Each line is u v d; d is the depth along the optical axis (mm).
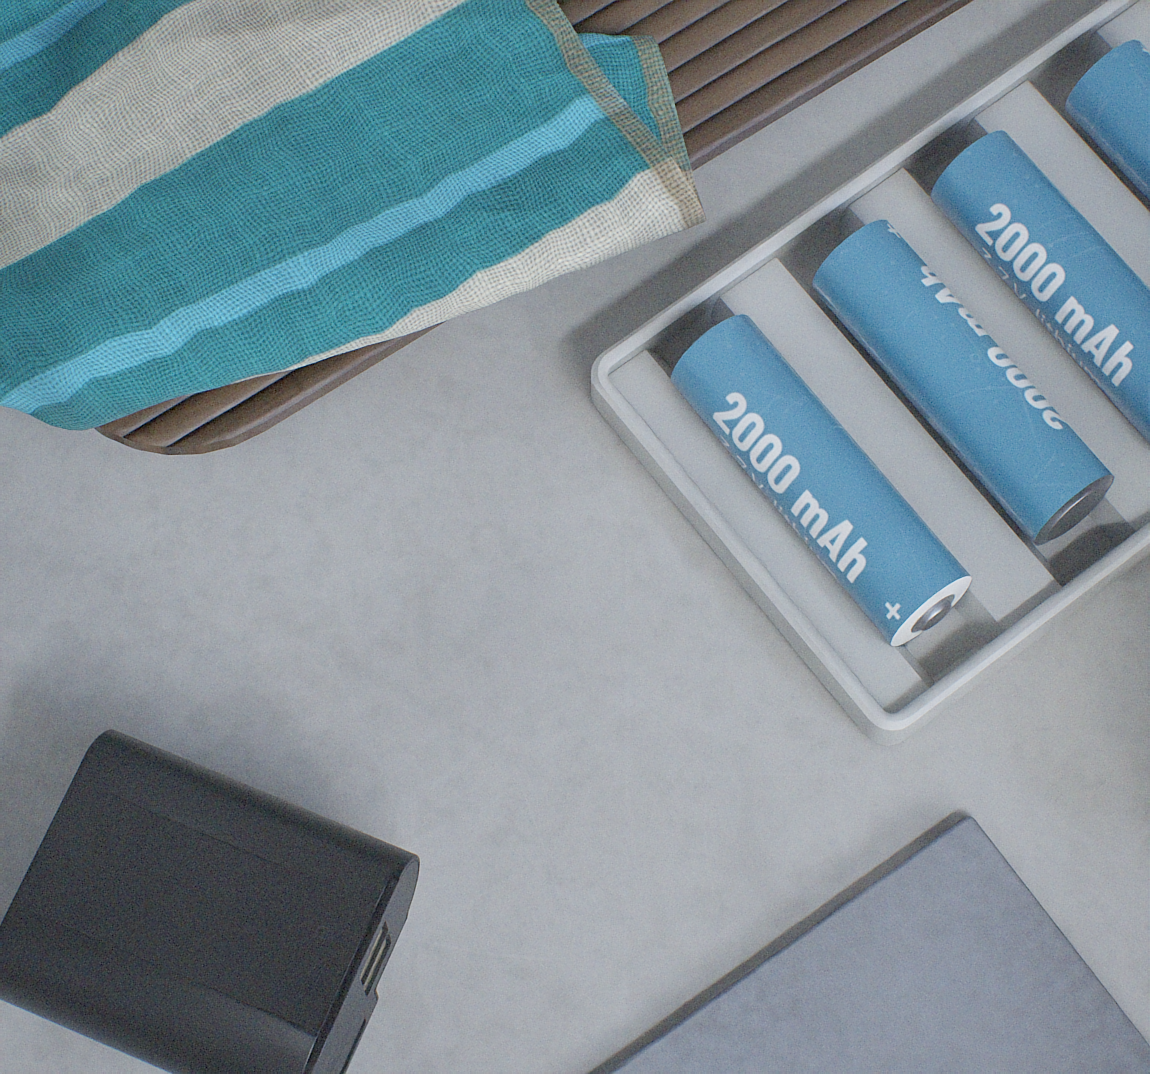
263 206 540
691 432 534
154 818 483
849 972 503
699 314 545
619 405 533
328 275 536
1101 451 532
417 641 529
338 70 550
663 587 533
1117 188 552
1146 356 525
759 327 542
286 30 552
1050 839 515
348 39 552
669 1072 497
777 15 571
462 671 527
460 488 540
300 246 538
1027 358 539
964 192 540
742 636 529
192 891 478
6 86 564
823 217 548
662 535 536
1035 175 539
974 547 526
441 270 538
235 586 533
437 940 509
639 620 530
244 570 535
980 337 528
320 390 544
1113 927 509
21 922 477
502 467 542
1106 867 513
